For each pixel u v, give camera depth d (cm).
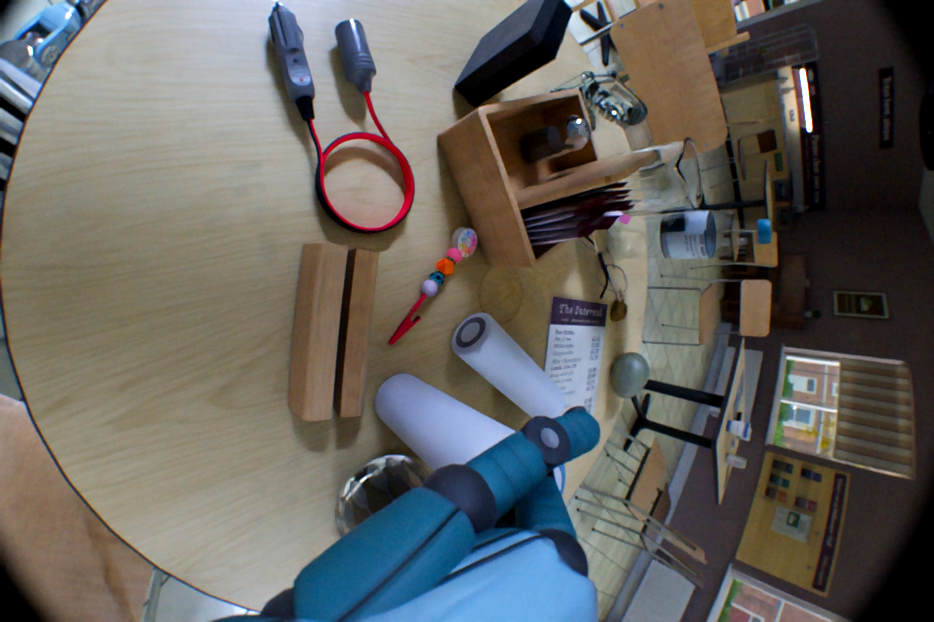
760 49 327.2
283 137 20.4
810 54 314.8
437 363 29.1
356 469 24.7
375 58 24.0
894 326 263.6
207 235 18.1
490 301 32.8
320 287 19.5
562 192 23.7
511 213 25.9
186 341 17.6
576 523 192.4
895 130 288.2
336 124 22.6
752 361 361.8
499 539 5.4
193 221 17.5
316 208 22.2
